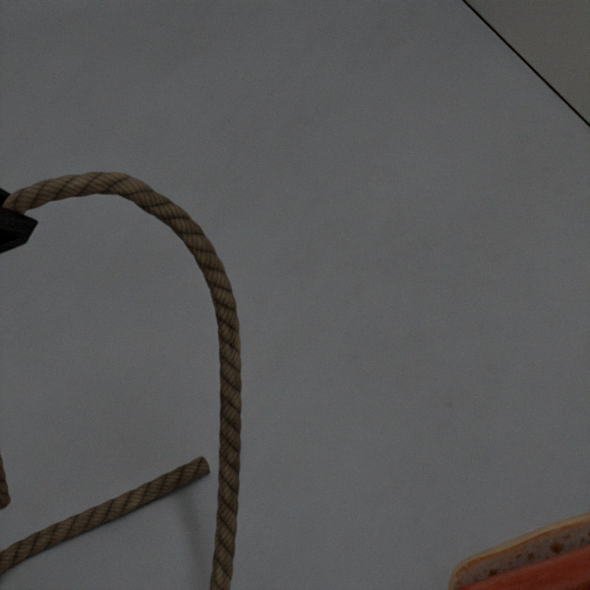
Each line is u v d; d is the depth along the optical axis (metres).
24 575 0.688
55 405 0.756
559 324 0.780
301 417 0.744
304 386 0.758
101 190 0.568
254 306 0.797
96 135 0.898
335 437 0.735
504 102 0.904
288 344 0.778
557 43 0.890
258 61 0.941
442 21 0.961
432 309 0.791
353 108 0.906
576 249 0.816
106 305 0.802
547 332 0.776
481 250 0.819
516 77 0.919
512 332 0.777
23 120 0.910
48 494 0.719
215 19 0.972
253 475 0.721
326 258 0.820
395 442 0.731
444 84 0.918
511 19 0.929
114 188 0.568
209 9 0.980
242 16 0.973
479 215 0.838
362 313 0.791
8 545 0.699
